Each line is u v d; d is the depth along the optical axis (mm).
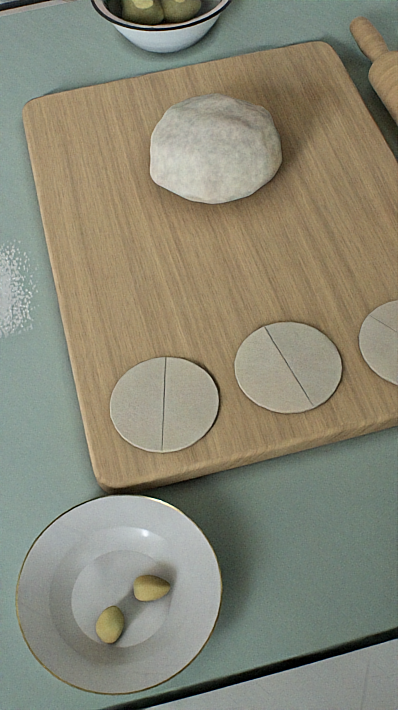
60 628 600
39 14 1021
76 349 722
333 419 674
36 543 625
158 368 704
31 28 1006
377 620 606
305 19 990
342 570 627
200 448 666
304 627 605
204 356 712
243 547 641
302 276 754
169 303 744
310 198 805
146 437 670
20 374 735
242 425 675
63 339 753
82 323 736
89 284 760
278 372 697
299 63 915
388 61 872
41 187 829
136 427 675
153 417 679
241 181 776
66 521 636
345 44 961
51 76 953
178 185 781
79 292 755
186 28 917
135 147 853
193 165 768
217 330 726
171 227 792
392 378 689
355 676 585
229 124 773
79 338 728
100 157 848
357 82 924
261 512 656
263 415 679
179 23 905
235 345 717
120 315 739
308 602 615
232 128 771
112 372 708
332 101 879
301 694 580
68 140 864
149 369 704
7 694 587
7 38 997
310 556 634
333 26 981
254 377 695
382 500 656
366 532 643
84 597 618
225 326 728
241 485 669
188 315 736
